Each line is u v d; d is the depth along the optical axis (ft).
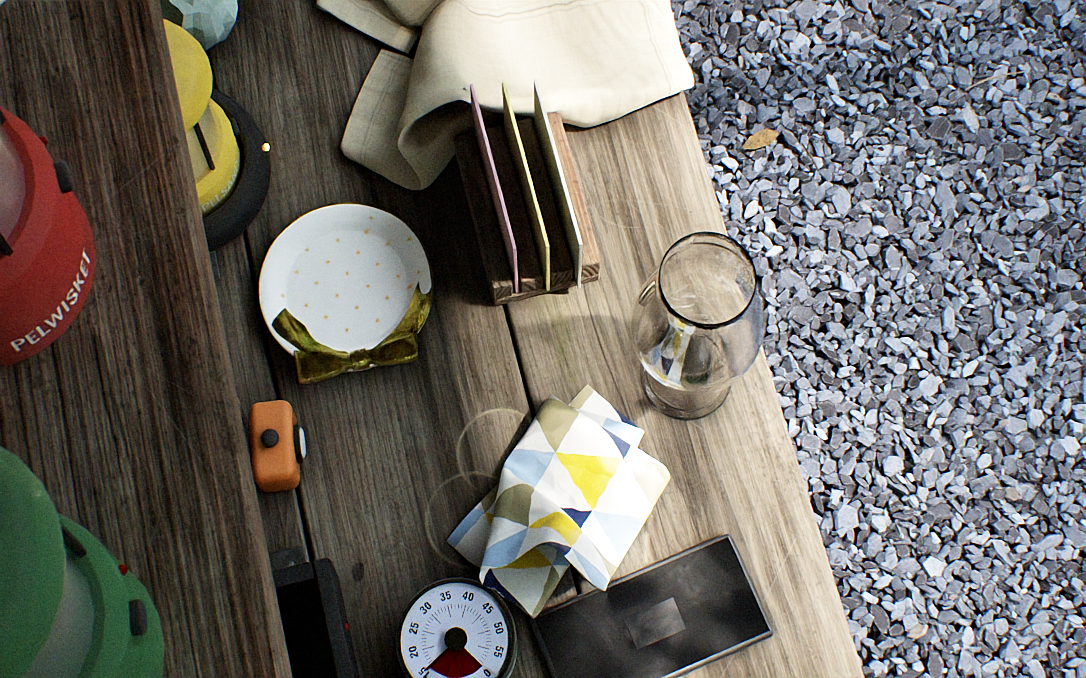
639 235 4.045
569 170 3.982
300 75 4.201
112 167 2.453
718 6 7.341
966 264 6.911
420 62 4.072
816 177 7.050
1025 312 6.842
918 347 6.791
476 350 3.954
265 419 3.782
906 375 6.780
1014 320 6.821
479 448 3.875
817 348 6.809
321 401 3.918
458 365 3.943
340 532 3.815
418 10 4.189
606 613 3.712
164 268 2.399
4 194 2.170
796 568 3.772
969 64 7.221
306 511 3.832
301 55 4.220
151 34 2.525
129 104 2.487
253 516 2.285
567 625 3.705
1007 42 7.241
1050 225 6.954
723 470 3.850
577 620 3.708
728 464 3.854
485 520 3.798
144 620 2.043
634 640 3.691
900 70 7.207
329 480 3.855
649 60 4.164
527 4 4.247
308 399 3.920
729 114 7.146
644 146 4.123
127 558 2.261
